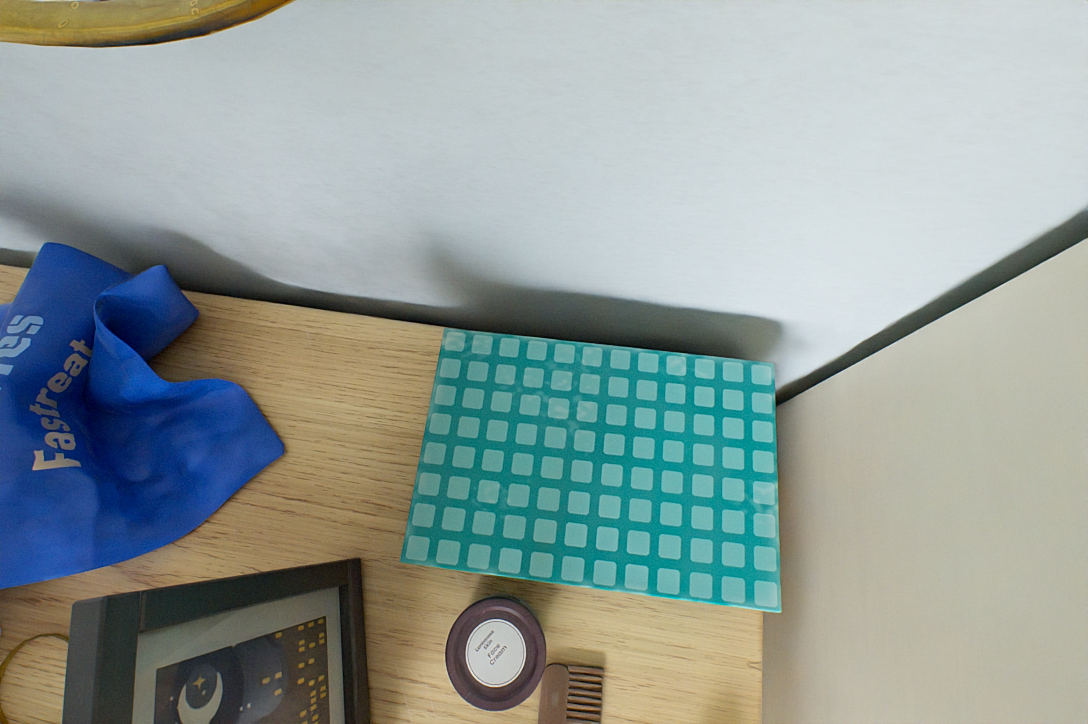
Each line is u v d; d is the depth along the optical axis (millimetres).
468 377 332
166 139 269
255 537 367
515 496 307
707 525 299
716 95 191
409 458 383
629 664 336
